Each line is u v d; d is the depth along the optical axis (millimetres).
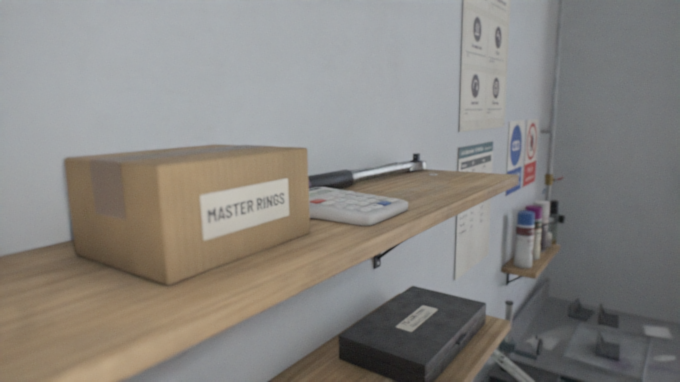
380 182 793
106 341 249
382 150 941
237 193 374
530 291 2184
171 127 541
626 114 2063
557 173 2279
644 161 2051
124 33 485
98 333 259
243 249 386
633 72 2022
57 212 448
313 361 772
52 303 302
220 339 634
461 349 795
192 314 281
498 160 1582
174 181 323
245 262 378
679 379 1594
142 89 507
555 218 2132
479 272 1530
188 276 341
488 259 1597
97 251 381
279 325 732
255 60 638
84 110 460
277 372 739
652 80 1986
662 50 1948
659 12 1934
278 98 681
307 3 713
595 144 2158
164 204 318
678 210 2004
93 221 376
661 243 2062
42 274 359
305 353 795
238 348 664
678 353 1761
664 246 2056
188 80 554
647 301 2132
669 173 2002
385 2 896
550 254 1871
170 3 525
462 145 1297
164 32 522
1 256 409
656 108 1993
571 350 1795
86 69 457
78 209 388
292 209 435
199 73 565
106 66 473
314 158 764
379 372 728
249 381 689
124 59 488
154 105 521
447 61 1160
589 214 2221
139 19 497
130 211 340
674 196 2004
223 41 590
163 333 262
